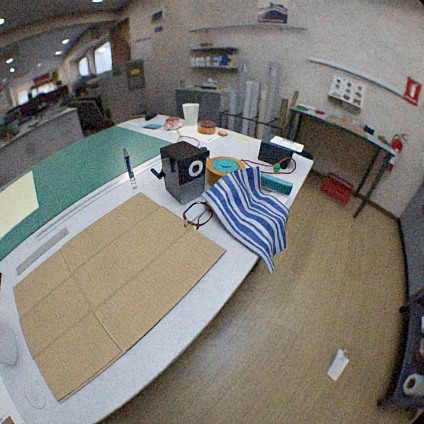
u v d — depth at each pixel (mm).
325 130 1832
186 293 274
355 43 916
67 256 307
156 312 247
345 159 1831
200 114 2520
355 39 882
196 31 1988
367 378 492
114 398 138
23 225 363
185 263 316
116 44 3100
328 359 705
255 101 2073
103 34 3108
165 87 3127
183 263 316
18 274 254
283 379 673
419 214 1044
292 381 651
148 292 272
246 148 688
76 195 463
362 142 1553
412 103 807
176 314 253
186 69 2586
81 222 389
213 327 958
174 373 734
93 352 183
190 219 405
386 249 1281
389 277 1044
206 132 774
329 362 688
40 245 325
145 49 2761
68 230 367
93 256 315
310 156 2056
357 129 1323
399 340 588
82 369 157
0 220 361
